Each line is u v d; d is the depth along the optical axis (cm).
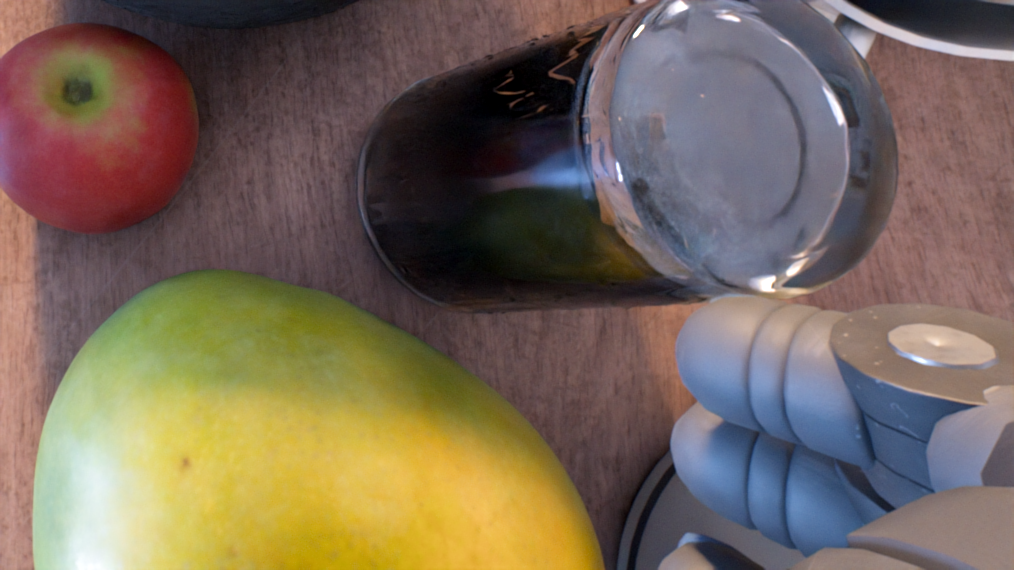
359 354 19.9
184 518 16.8
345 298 28.1
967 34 20.6
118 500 17.5
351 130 29.1
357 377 19.1
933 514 5.6
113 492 17.7
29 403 27.2
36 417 27.1
